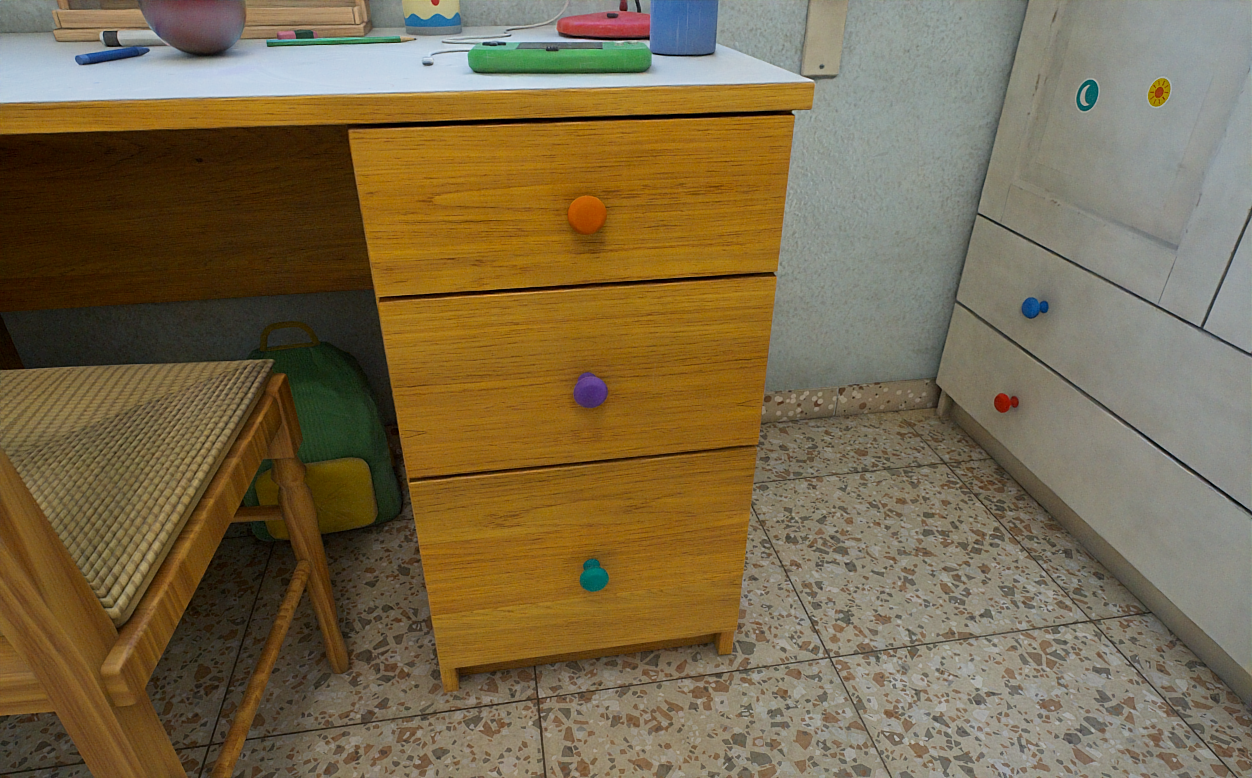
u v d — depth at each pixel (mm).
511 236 691
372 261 682
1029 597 1152
